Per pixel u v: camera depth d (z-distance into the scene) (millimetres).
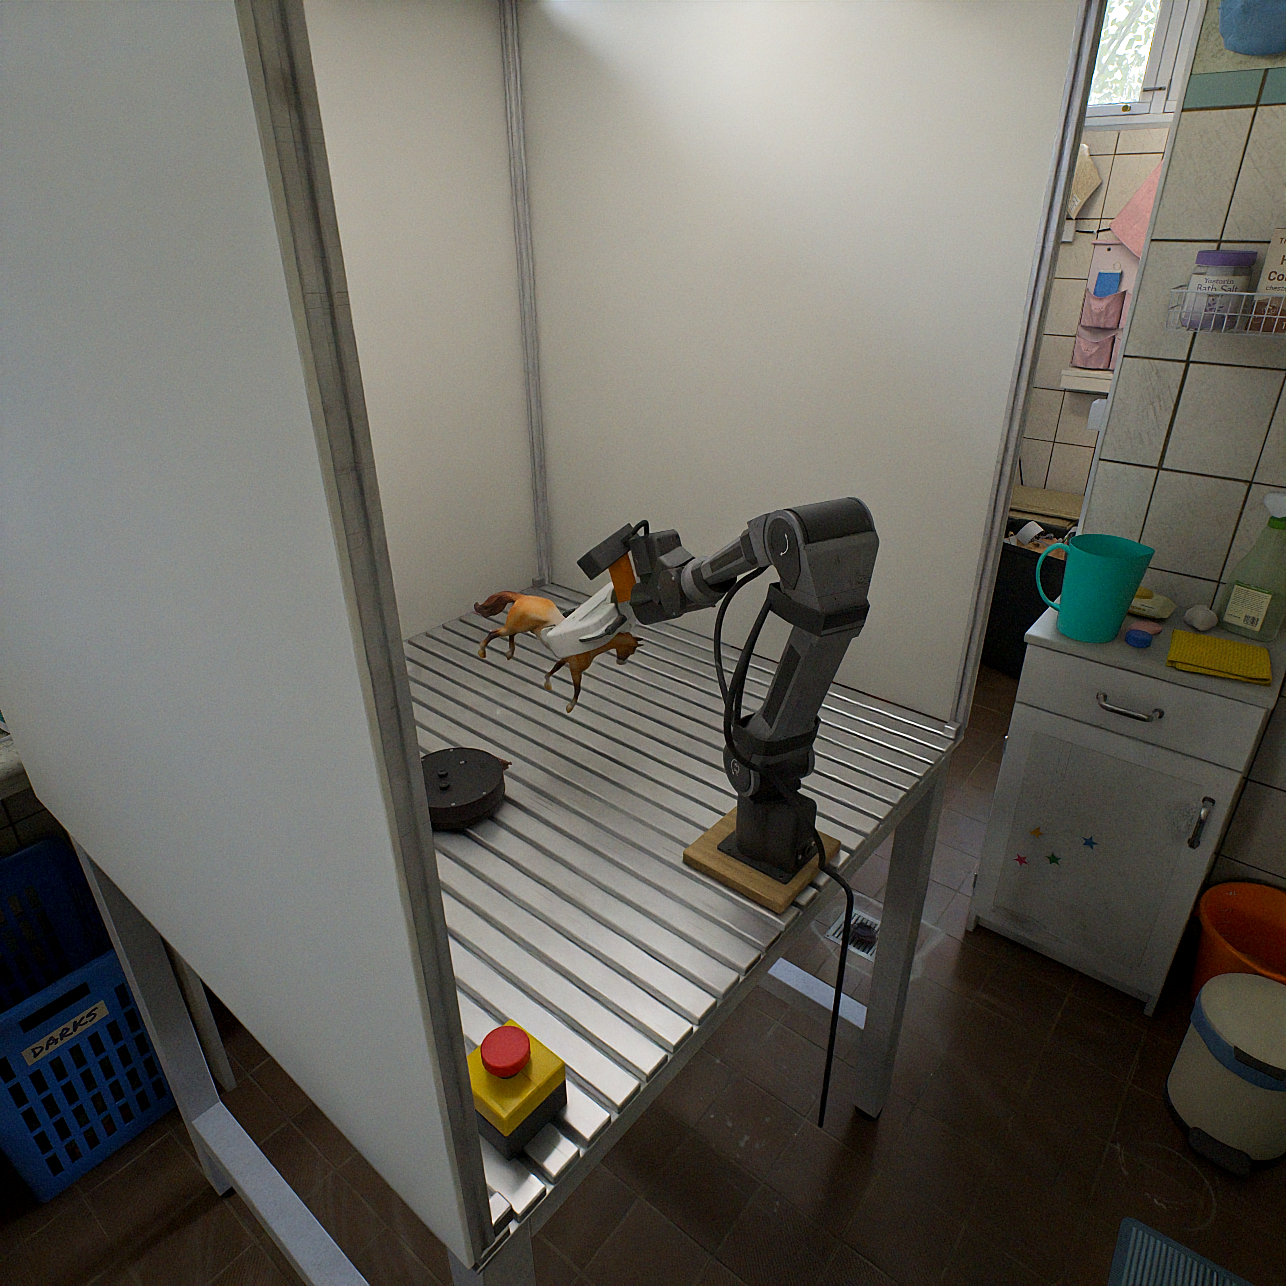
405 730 429
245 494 407
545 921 940
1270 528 1634
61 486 586
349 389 353
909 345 1111
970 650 1191
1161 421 1682
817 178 1111
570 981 870
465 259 1395
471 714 1303
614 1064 773
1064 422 3473
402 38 1212
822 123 1082
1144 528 1771
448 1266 1410
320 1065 688
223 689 522
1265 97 1423
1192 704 1530
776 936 908
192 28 302
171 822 719
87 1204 1504
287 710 468
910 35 984
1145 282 1618
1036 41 910
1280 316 1419
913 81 999
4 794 1225
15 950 1783
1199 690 1516
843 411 1203
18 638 850
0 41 403
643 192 1286
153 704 629
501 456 1575
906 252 1072
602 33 1236
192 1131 1423
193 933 815
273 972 680
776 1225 1462
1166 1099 1641
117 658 647
